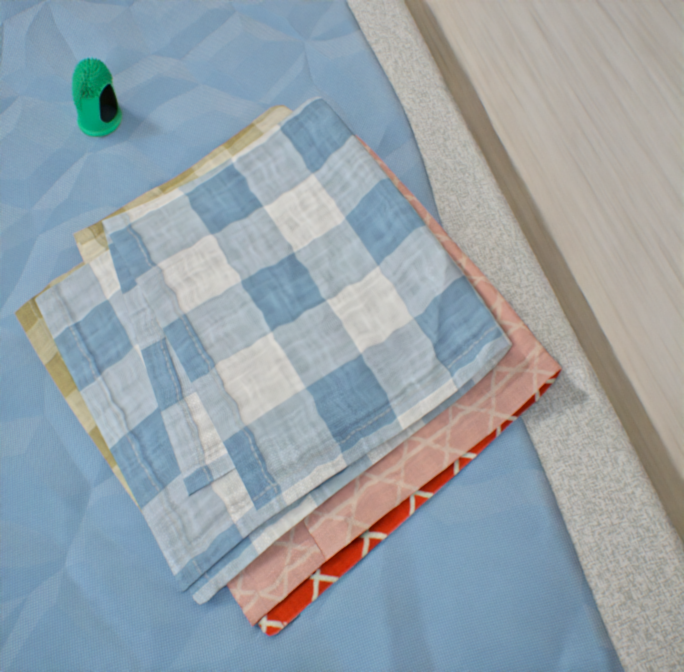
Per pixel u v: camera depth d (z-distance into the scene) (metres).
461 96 0.564
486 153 0.545
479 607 0.328
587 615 0.327
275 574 0.330
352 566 0.335
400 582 0.333
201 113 0.465
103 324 0.381
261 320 0.373
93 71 0.436
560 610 0.327
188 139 0.454
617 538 0.344
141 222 0.405
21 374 0.379
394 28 0.504
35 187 0.435
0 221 0.424
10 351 0.385
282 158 0.418
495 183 0.445
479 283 0.387
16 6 0.509
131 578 0.332
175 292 0.381
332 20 0.506
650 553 0.341
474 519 0.346
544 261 0.498
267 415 0.350
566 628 0.324
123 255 0.395
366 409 0.355
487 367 0.370
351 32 0.500
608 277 0.434
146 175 0.441
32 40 0.494
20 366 0.381
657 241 0.388
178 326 0.373
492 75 0.514
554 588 0.332
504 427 0.366
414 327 0.372
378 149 0.452
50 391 0.374
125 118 0.462
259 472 0.340
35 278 0.406
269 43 0.495
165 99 0.470
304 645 0.320
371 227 0.393
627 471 0.359
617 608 0.329
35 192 0.434
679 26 0.344
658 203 0.381
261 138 0.423
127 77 0.479
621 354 0.437
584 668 0.316
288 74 0.482
